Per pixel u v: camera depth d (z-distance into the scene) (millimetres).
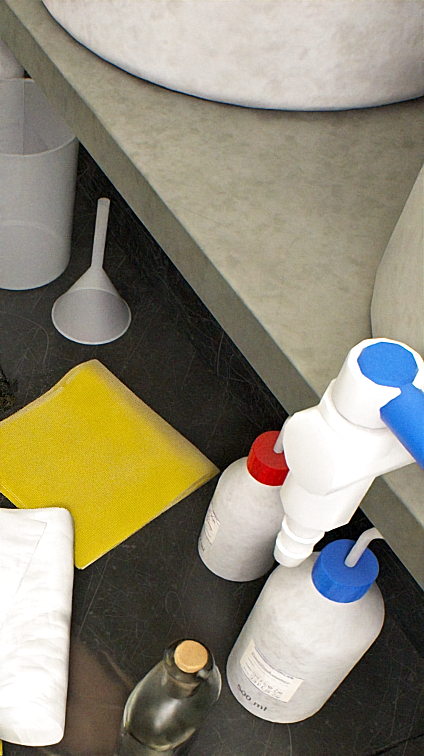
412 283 268
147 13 353
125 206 861
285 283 322
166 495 746
